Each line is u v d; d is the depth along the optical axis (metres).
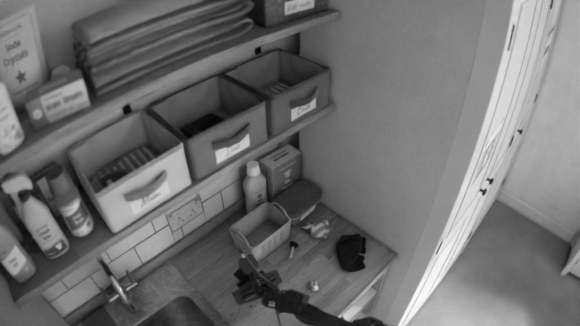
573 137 2.080
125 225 0.819
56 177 0.678
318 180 1.522
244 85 1.072
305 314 0.870
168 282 1.258
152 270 1.296
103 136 0.910
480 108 0.865
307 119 1.167
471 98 0.872
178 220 1.306
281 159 1.460
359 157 1.285
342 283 1.280
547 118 2.190
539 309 1.997
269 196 1.536
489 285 2.199
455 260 2.380
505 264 2.319
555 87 2.042
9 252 0.606
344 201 1.464
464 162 0.978
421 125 1.032
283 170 1.468
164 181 0.861
